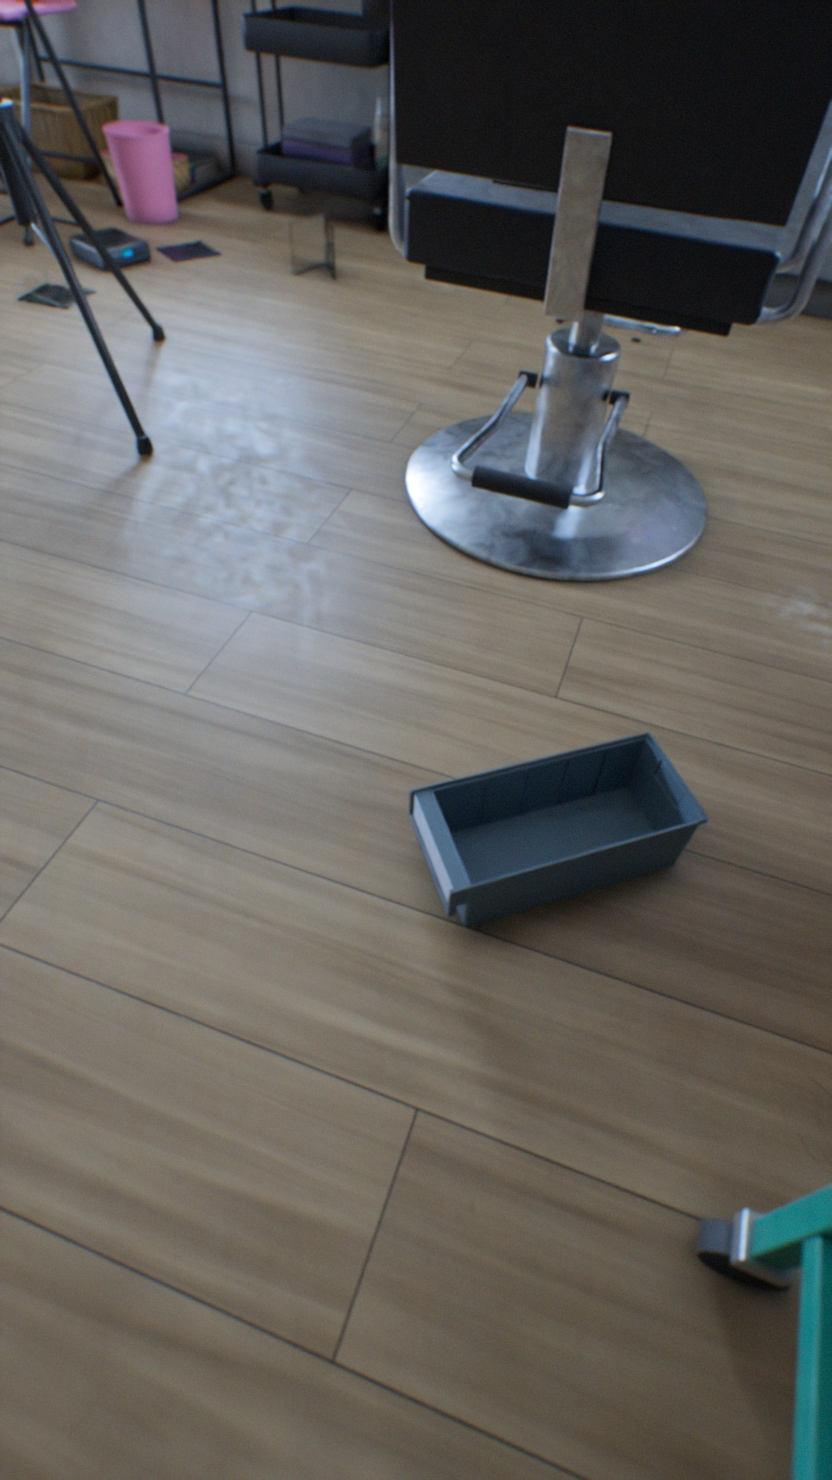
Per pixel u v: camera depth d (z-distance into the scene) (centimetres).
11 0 199.8
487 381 172.0
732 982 79.7
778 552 133.6
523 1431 55.5
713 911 85.1
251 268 210.3
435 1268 61.6
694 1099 71.7
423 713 102.4
